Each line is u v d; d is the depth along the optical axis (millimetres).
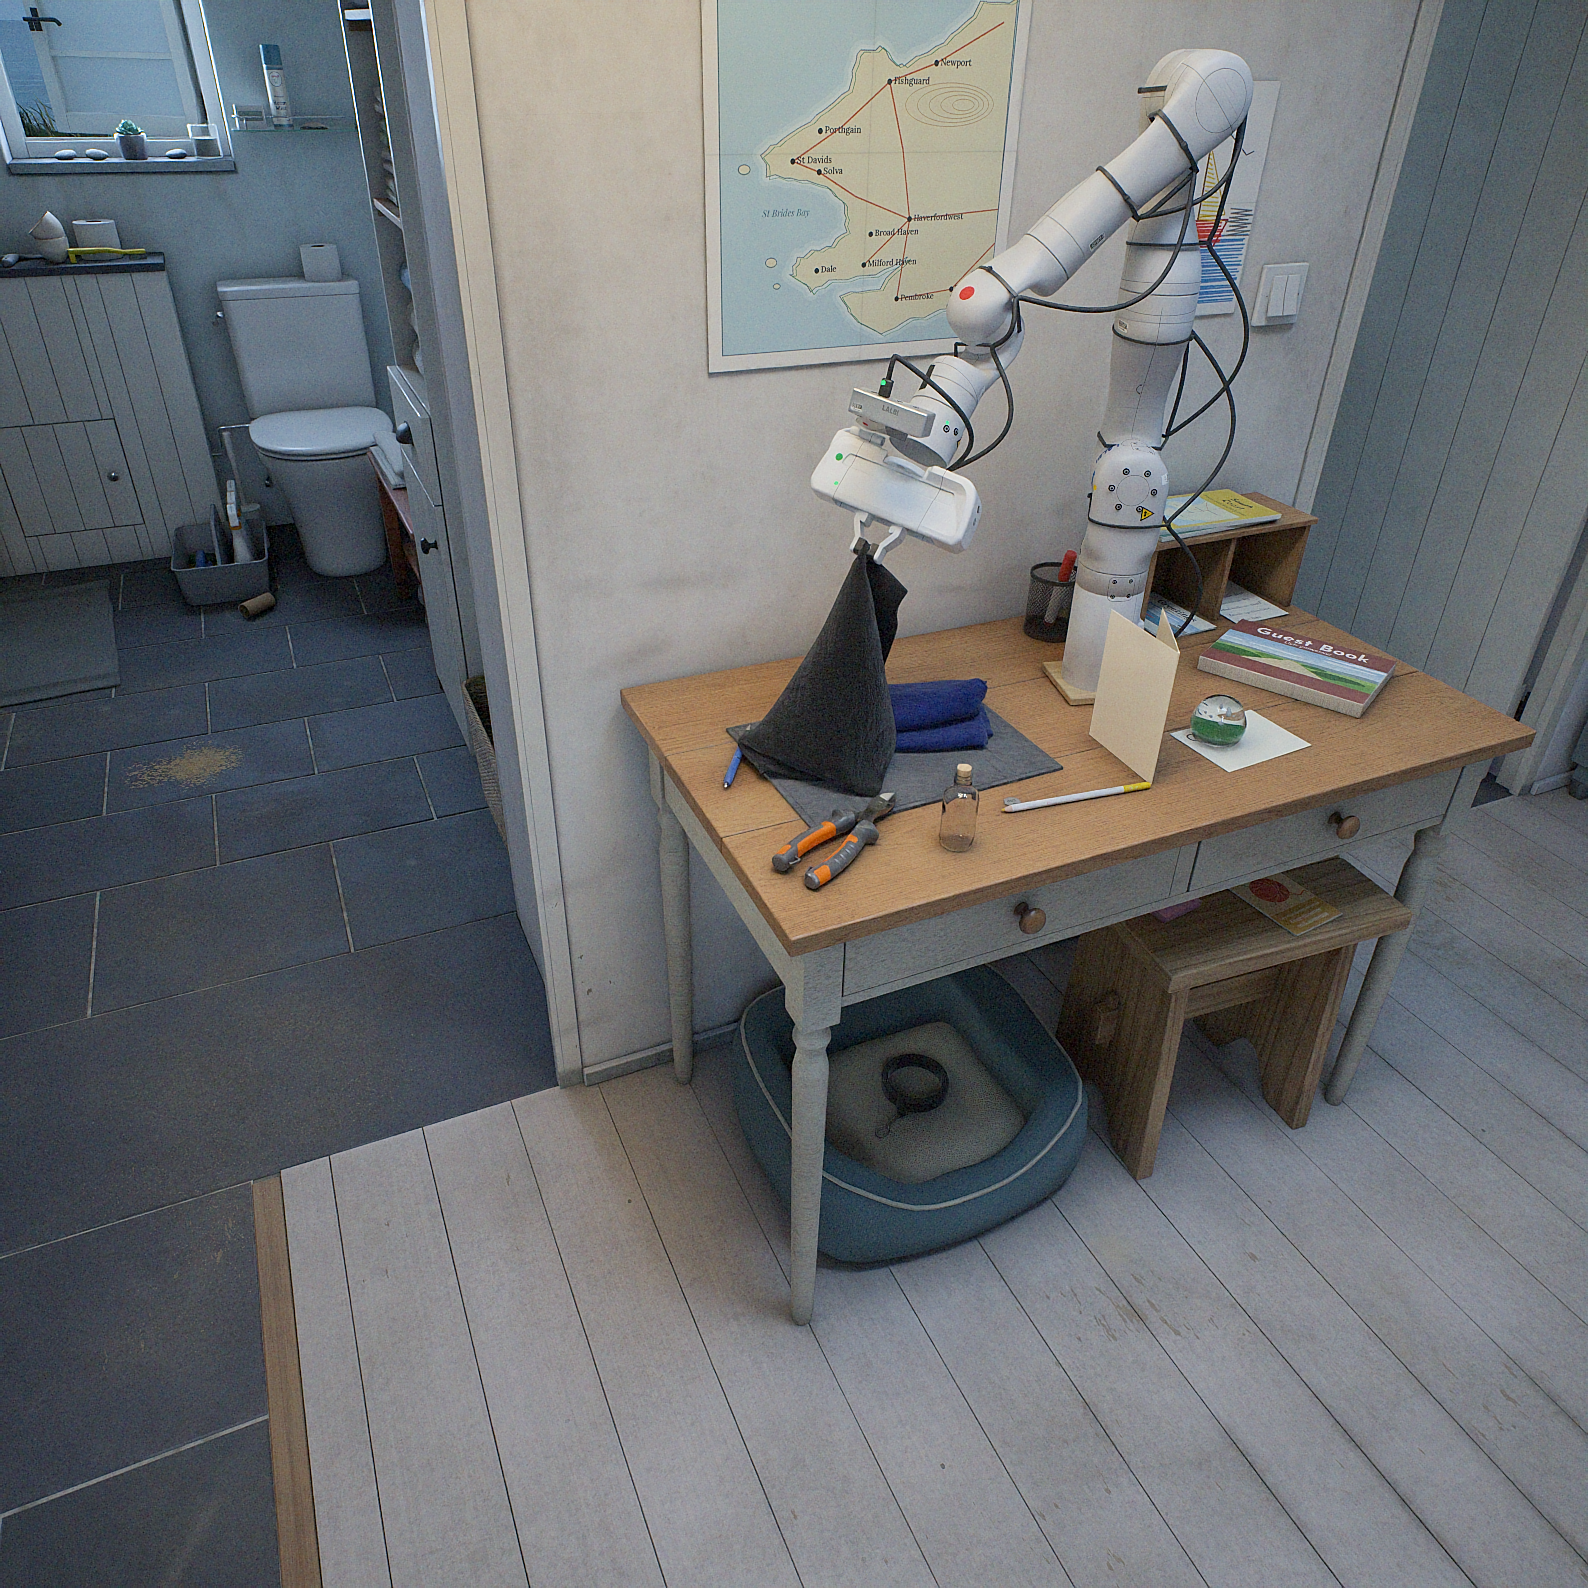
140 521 3807
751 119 1334
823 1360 1579
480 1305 1636
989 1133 1829
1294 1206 1807
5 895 2376
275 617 3519
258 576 3596
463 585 2504
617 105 1274
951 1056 1968
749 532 1600
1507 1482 1464
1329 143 1680
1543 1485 1462
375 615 3547
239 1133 1880
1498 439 2646
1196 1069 2045
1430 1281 1702
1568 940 2368
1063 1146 1745
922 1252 1724
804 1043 1324
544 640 1552
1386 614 3014
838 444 1358
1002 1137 1823
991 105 1442
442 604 2614
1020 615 1878
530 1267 1688
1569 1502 1446
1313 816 1509
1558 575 2585
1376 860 2587
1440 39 2578
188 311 3746
